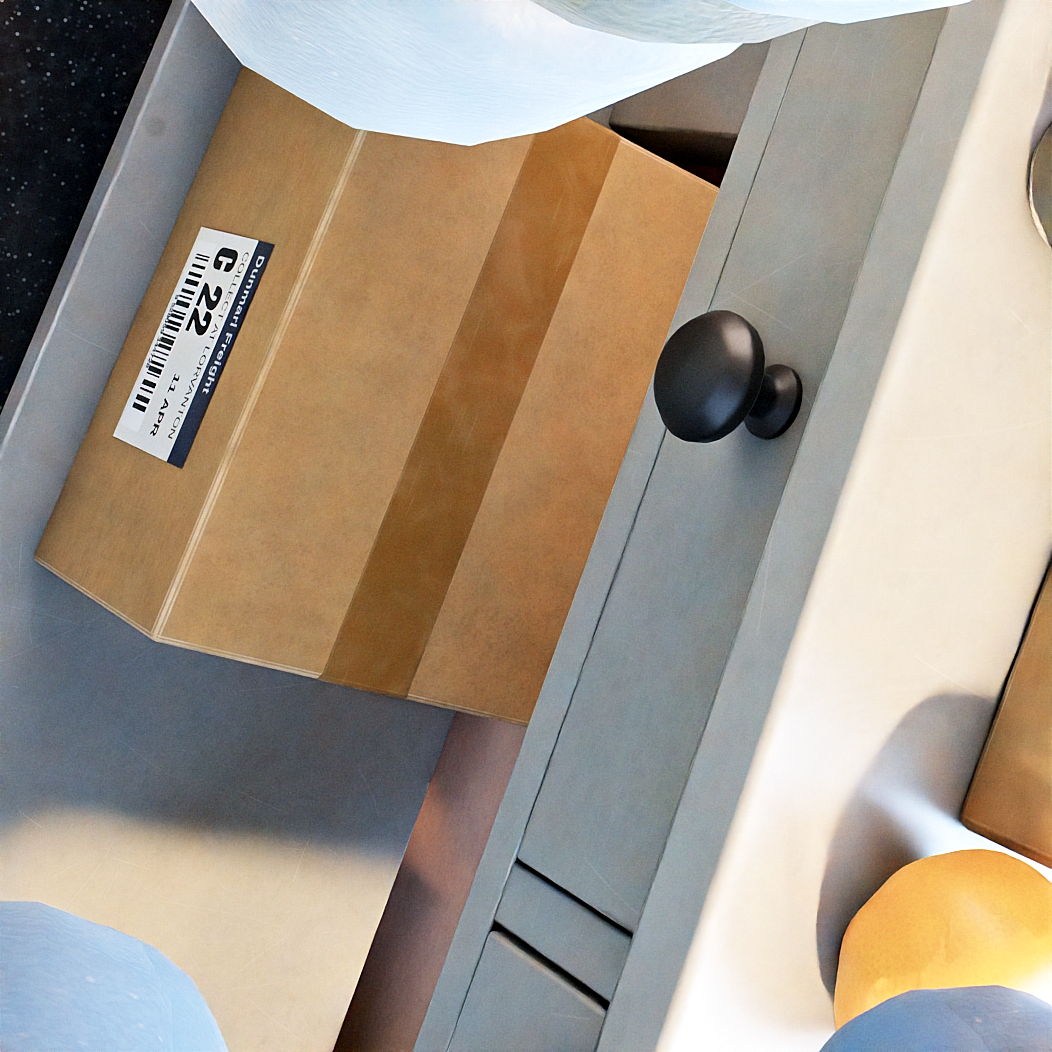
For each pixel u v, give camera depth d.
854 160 0.489
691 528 0.482
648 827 0.455
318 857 0.942
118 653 0.860
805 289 0.485
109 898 0.869
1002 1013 0.107
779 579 0.399
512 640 0.841
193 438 0.763
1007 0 0.415
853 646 0.399
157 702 0.875
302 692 0.926
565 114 0.074
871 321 0.408
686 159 1.038
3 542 0.820
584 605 0.504
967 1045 0.103
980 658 0.428
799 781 0.392
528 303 0.828
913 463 0.406
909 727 0.414
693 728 0.456
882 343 0.403
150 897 0.883
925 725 0.417
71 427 0.835
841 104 0.501
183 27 0.851
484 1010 0.472
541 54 0.061
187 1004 0.075
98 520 0.795
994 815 0.419
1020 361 0.426
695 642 0.466
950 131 0.412
